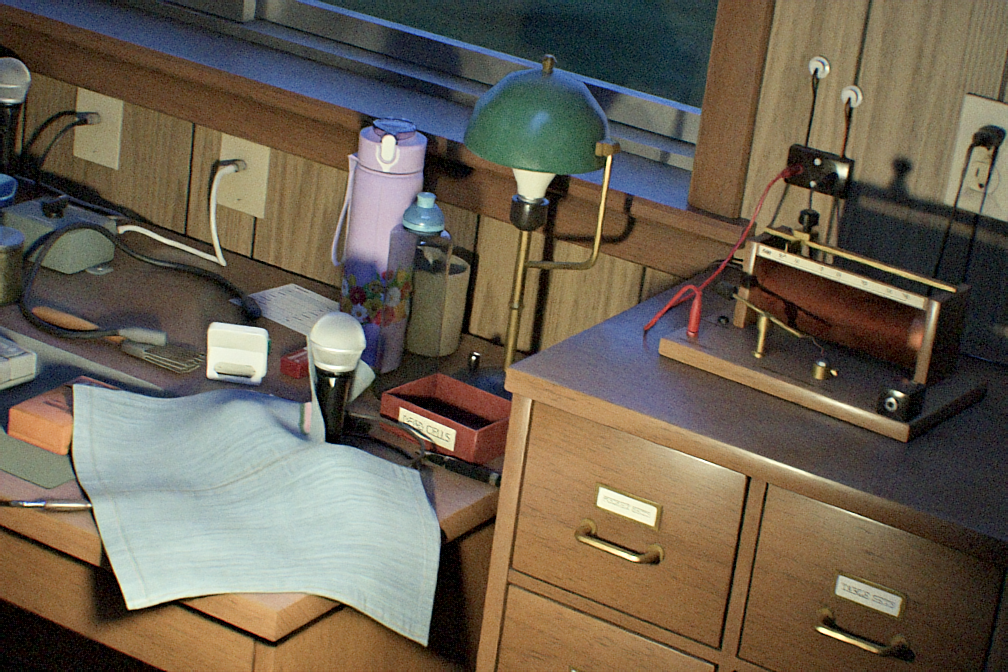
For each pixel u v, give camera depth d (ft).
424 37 9.605
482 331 9.204
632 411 7.218
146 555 7.196
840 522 6.980
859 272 8.337
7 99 9.852
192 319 8.968
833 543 7.008
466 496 7.857
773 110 8.360
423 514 7.626
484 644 7.748
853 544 6.975
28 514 7.412
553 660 7.622
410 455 8.060
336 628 7.406
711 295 8.219
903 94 8.100
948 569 6.838
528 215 8.356
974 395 7.574
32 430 7.767
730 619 7.257
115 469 7.673
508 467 7.536
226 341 8.429
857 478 6.955
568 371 7.433
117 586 7.406
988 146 7.882
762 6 8.241
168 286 9.245
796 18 8.234
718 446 7.090
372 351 8.647
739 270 8.490
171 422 7.924
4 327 8.679
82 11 9.958
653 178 8.815
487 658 7.755
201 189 9.745
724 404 7.343
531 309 9.066
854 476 6.965
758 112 8.391
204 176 9.721
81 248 9.230
